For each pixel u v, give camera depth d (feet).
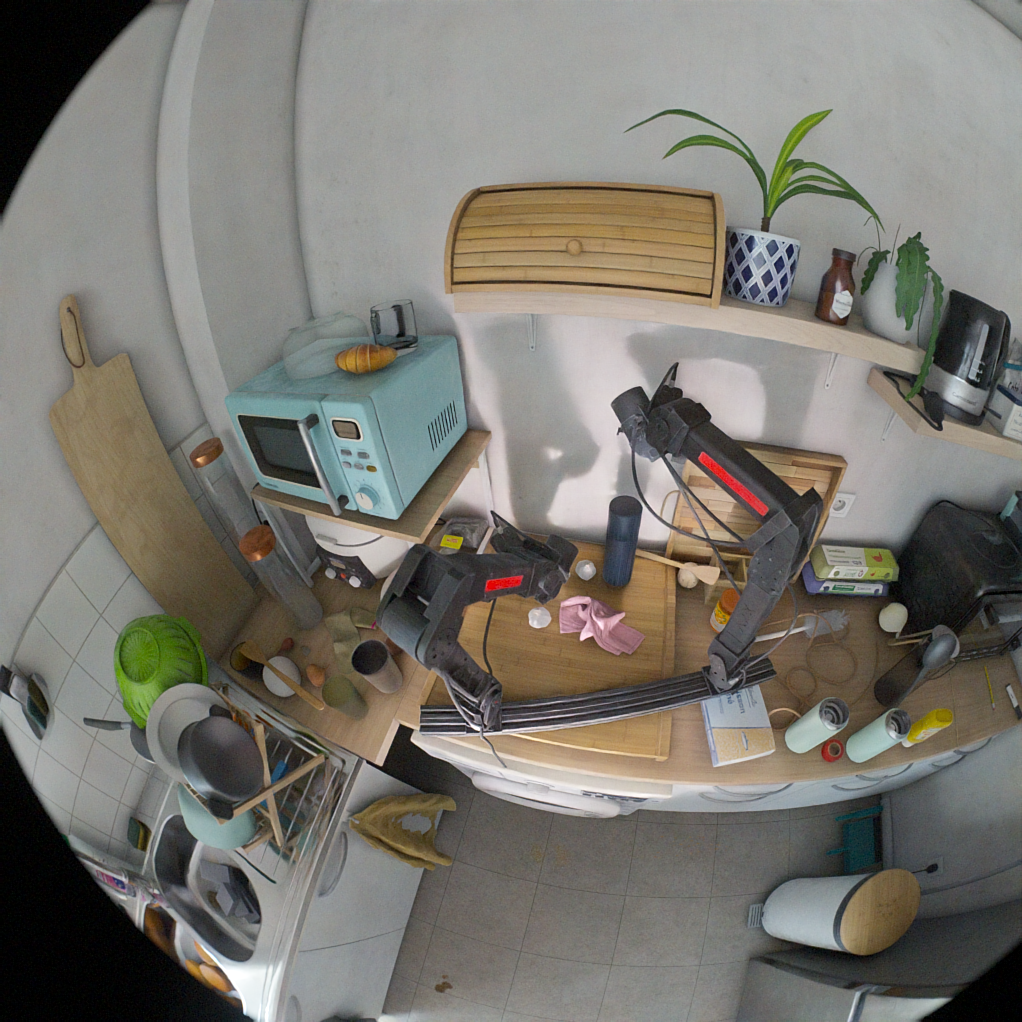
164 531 1.751
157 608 1.680
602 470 3.202
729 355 2.458
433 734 1.975
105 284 0.933
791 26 1.026
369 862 1.807
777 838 3.200
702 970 1.711
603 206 1.504
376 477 1.939
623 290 1.560
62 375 0.739
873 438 2.559
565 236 1.519
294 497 2.296
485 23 1.289
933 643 1.731
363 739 2.007
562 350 2.653
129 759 0.854
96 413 1.077
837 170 1.575
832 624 2.787
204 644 2.018
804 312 1.766
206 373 1.949
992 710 1.766
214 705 1.302
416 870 2.515
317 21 1.046
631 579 3.148
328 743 1.959
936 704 2.037
